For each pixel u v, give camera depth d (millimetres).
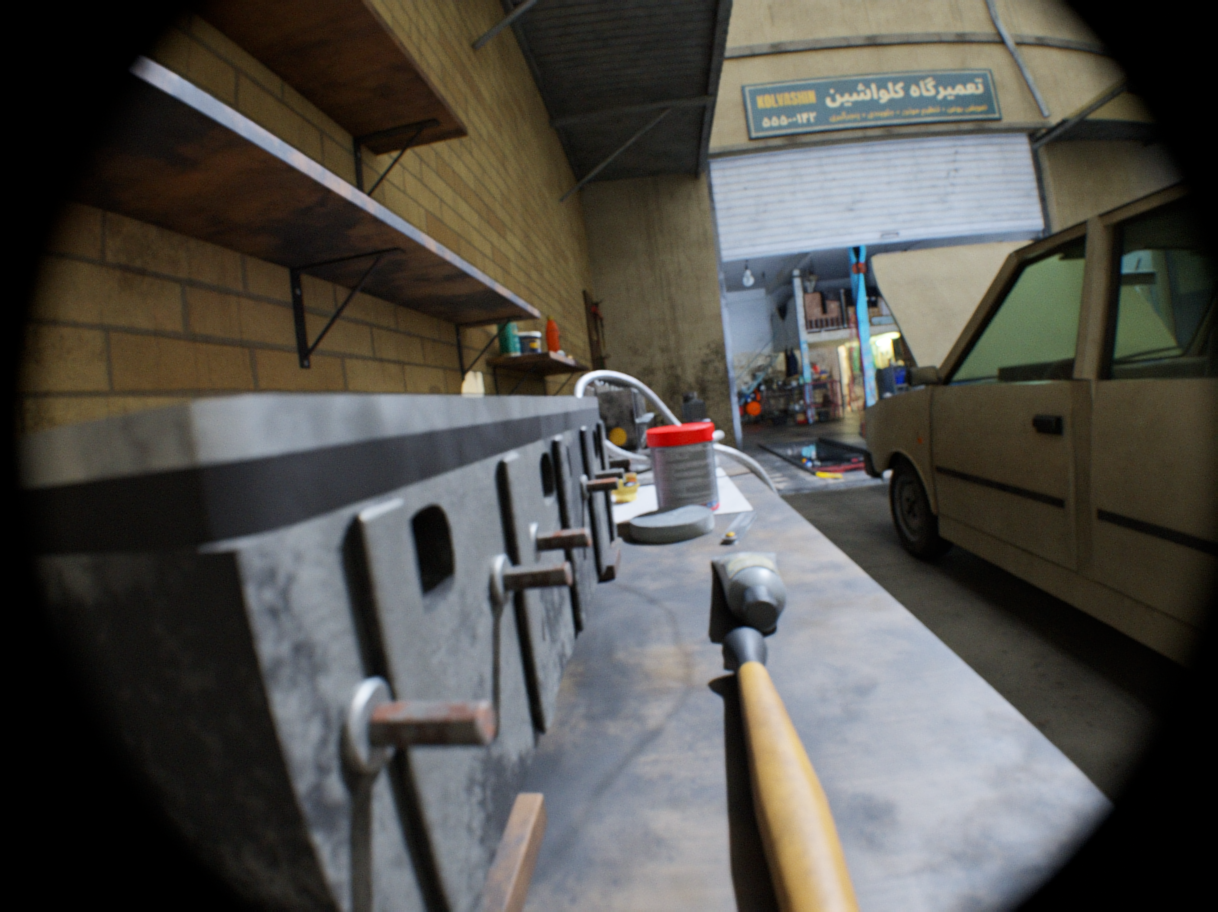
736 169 4852
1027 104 4457
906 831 139
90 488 71
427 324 1271
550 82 3166
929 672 221
